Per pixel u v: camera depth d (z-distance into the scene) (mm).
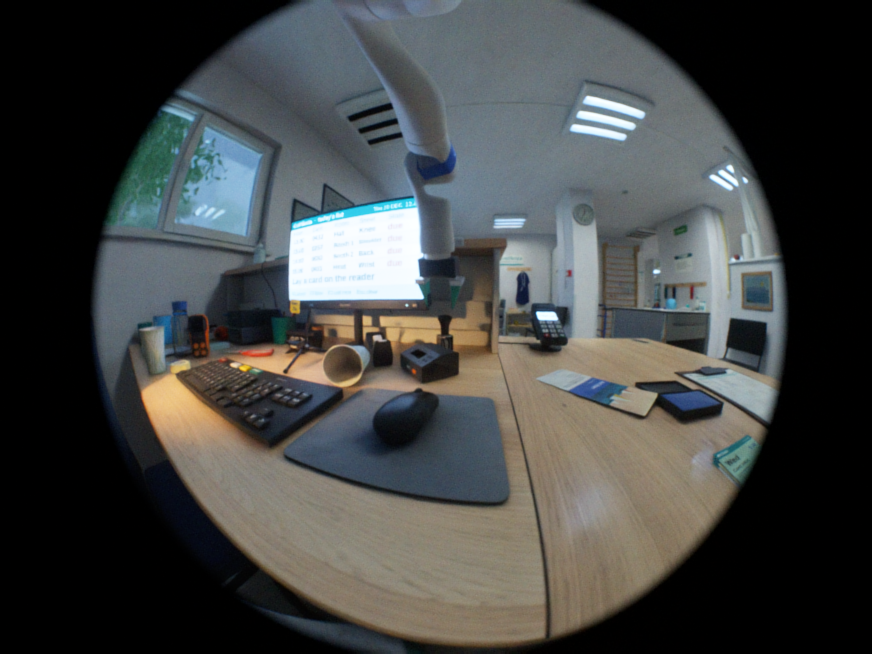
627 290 3834
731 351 800
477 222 3843
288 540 77
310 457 165
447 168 310
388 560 81
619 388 294
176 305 362
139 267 369
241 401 216
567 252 2560
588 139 1289
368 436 211
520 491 138
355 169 2020
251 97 659
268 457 154
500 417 259
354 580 62
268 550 62
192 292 688
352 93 1019
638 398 247
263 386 276
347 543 89
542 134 1435
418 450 192
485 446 197
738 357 704
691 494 65
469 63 816
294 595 188
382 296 571
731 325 783
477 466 169
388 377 405
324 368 348
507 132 1483
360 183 2153
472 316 672
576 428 216
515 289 4513
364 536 97
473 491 139
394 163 2004
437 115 208
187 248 629
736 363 647
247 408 211
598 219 3107
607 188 2086
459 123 1420
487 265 682
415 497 137
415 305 548
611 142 1223
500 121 1357
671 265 2450
